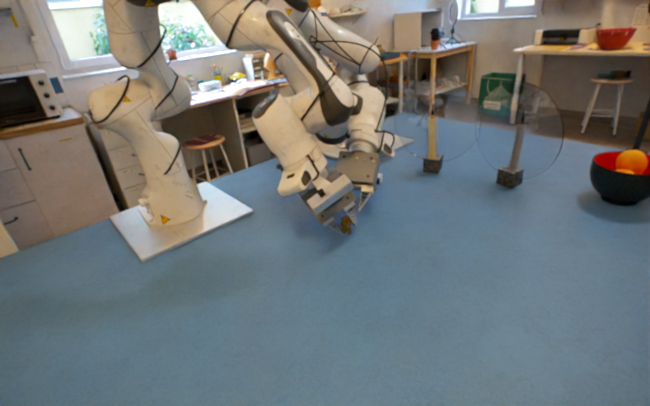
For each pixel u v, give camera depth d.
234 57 3.408
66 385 0.616
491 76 4.464
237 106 3.512
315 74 0.738
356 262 0.844
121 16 0.761
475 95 4.889
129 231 1.039
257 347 0.653
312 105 0.764
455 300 0.711
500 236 0.882
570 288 0.710
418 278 0.777
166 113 0.964
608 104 3.794
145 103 0.903
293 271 0.835
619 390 0.526
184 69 3.171
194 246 0.962
